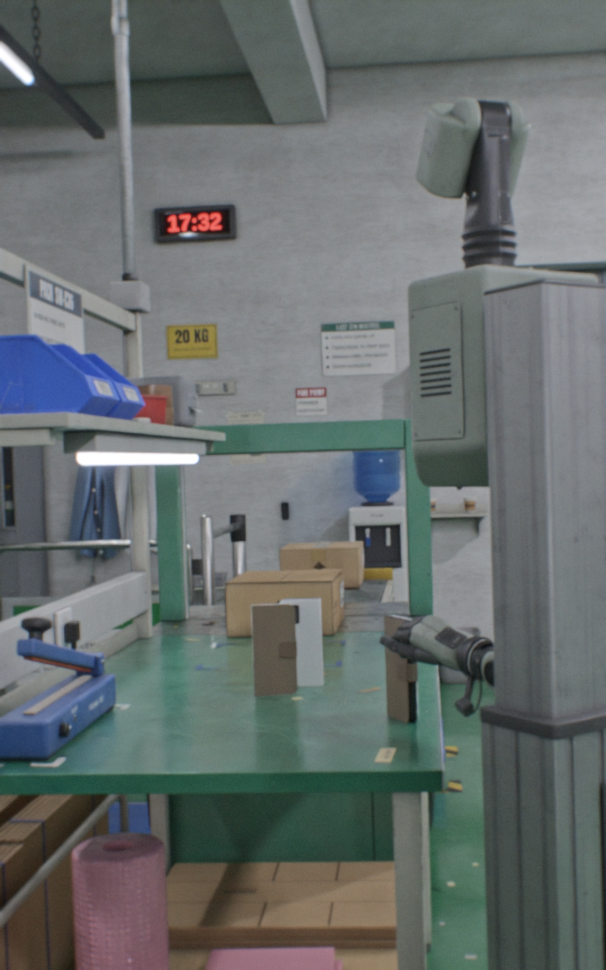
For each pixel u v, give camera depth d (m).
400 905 1.599
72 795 2.618
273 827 2.943
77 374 1.731
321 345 6.547
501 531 1.193
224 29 5.853
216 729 1.866
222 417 6.612
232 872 2.781
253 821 2.947
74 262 6.652
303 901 2.582
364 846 2.925
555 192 6.403
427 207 6.467
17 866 2.243
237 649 2.672
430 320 1.312
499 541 1.196
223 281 6.582
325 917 2.488
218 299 6.588
